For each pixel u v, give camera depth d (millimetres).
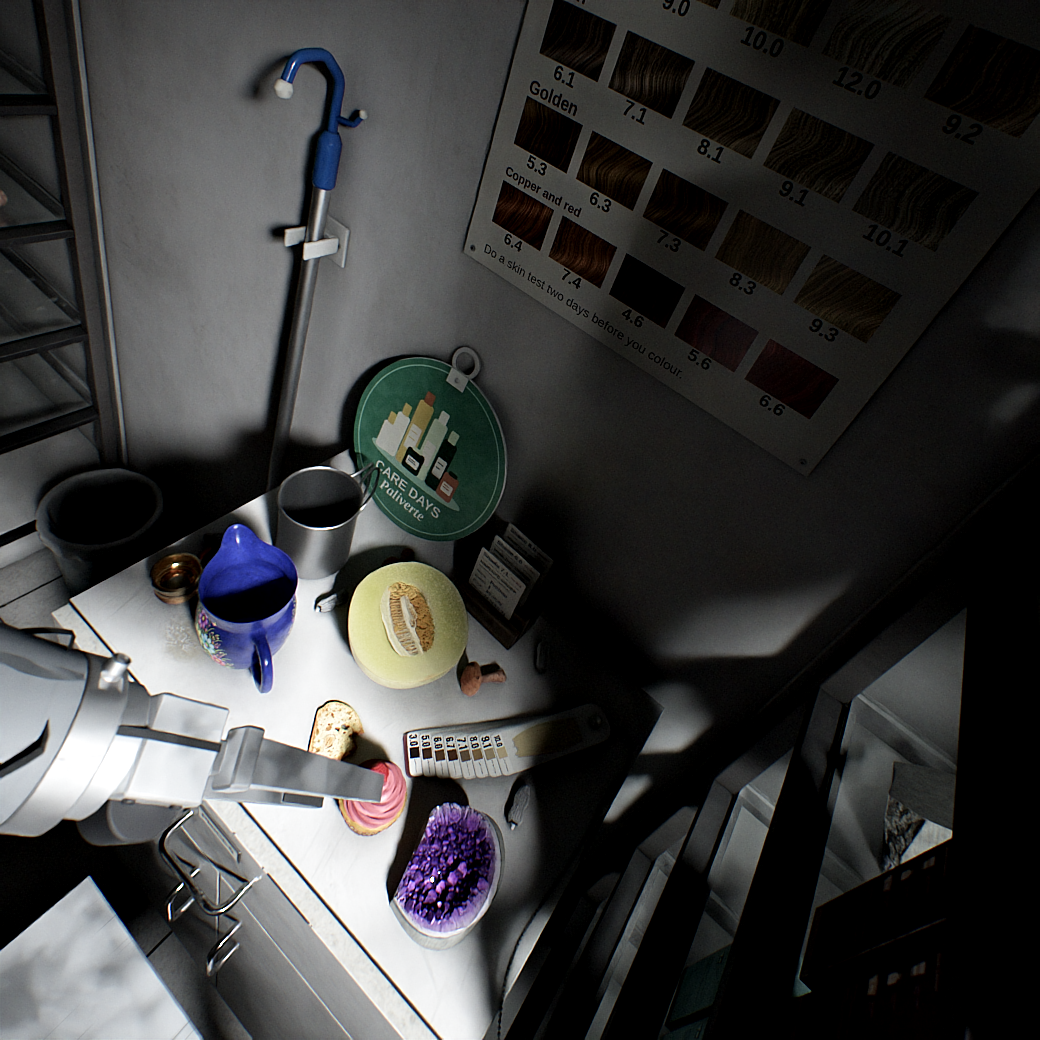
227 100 910
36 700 278
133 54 995
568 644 860
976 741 355
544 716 757
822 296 556
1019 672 409
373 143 786
